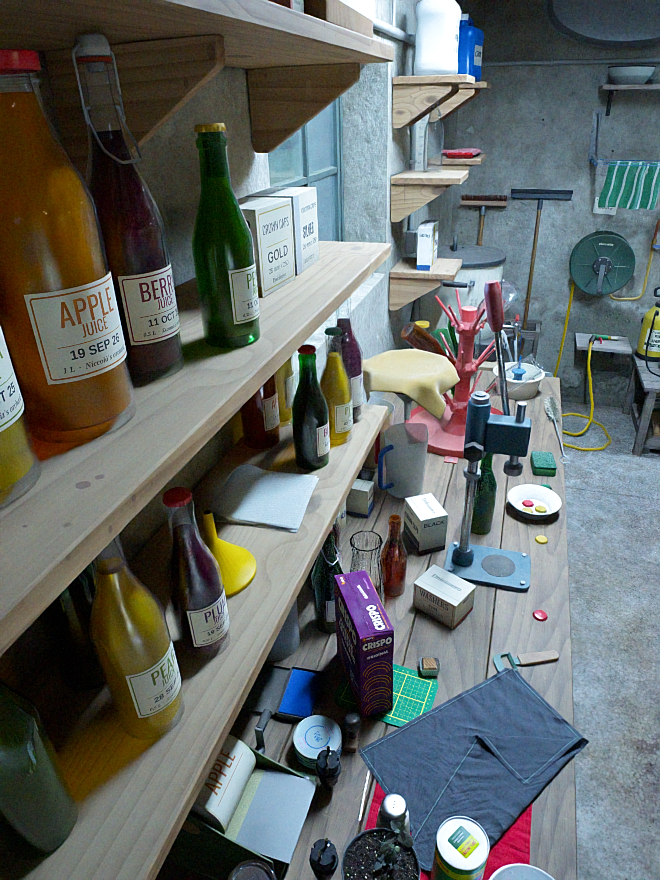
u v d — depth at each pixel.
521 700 1.109
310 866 0.872
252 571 0.777
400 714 1.091
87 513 0.368
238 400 0.530
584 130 3.297
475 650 1.218
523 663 1.175
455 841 0.734
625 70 2.908
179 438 0.448
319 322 0.720
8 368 0.365
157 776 0.544
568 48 3.134
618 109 3.199
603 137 3.285
